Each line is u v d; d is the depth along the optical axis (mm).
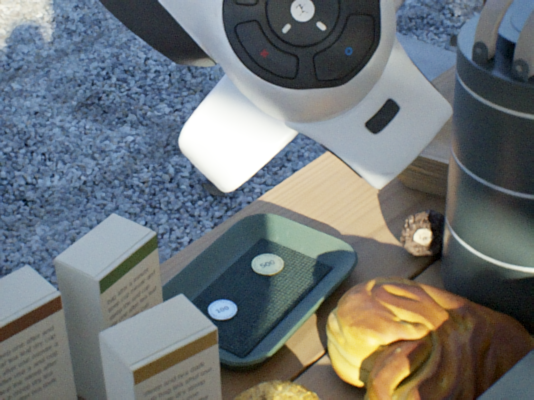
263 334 848
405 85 621
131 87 2935
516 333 781
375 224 964
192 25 522
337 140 622
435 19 3154
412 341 778
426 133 627
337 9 483
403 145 626
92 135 2724
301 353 835
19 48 3143
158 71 2993
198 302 883
